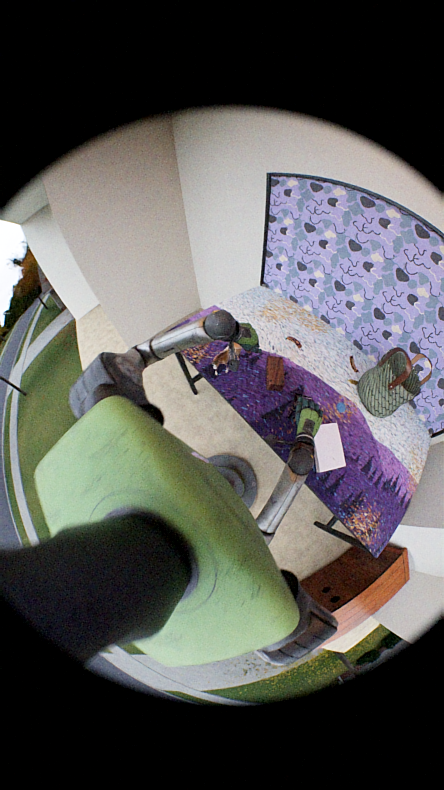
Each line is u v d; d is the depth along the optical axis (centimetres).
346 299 69.8
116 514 8.5
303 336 87.3
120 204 53.2
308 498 120.3
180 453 12.8
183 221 103.2
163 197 68.5
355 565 66.8
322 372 77.2
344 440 63.2
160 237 106.2
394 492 50.2
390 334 59.6
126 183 36.6
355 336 80.7
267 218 60.9
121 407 12.2
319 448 60.2
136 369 28.7
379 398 56.5
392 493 50.2
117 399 12.8
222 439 144.4
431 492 40.5
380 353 71.9
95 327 227.1
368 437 62.7
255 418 69.1
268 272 97.9
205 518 8.9
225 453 139.5
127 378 20.9
